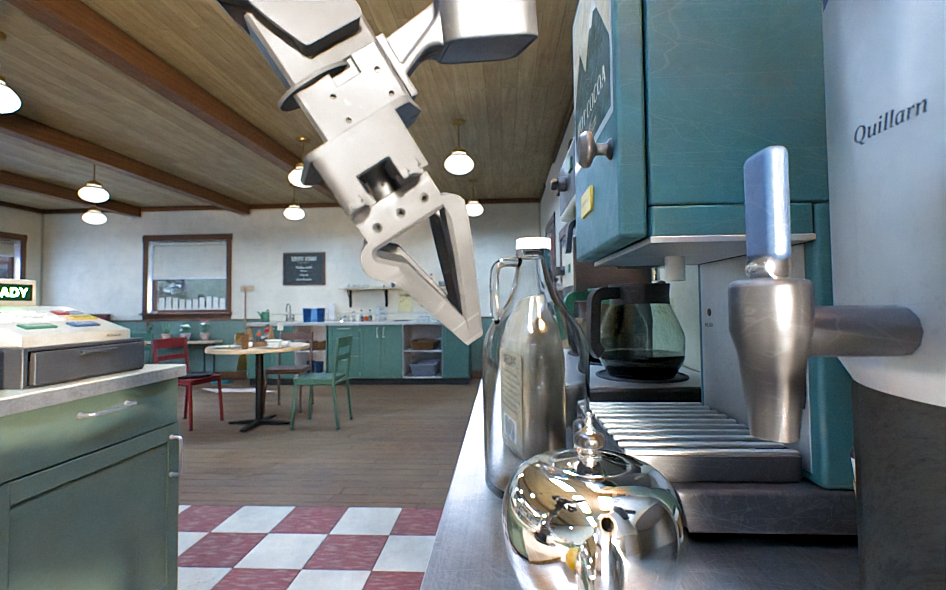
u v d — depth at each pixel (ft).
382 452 11.676
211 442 12.713
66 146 13.993
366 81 0.706
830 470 1.302
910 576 0.989
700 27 1.366
